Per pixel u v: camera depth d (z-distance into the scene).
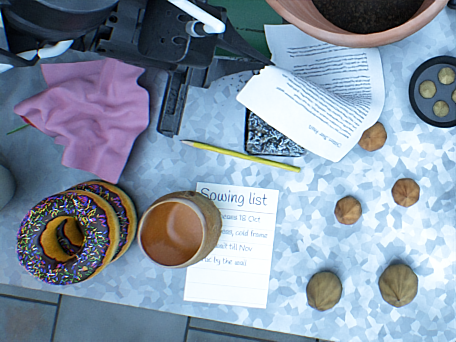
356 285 0.508
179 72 0.345
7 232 0.507
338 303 0.507
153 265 0.507
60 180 0.509
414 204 0.512
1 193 0.472
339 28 0.431
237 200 0.510
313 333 0.505
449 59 0.502
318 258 0.509
